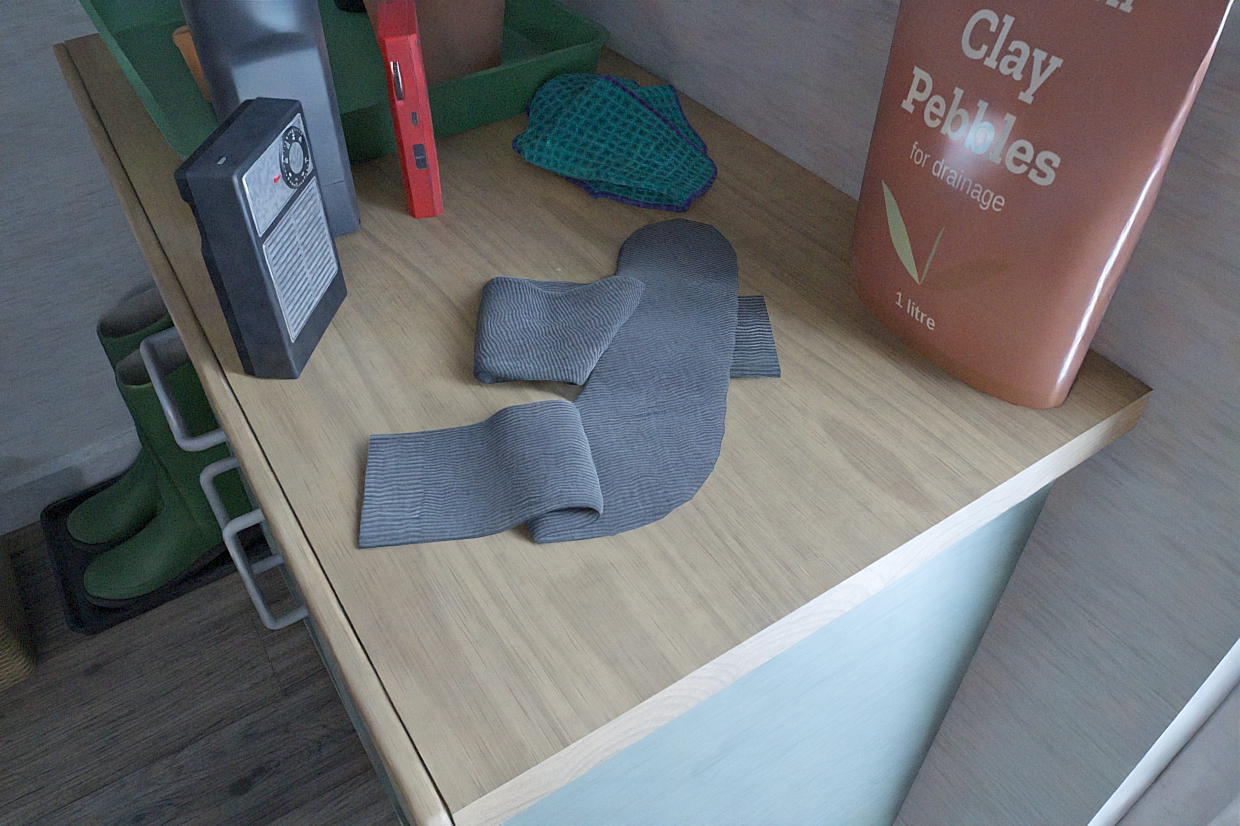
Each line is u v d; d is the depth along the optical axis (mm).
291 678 1280
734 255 556
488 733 339
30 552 1440
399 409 466
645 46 754
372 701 348
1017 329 438
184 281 549
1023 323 434
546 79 692
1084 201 389
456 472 430
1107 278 409
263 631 1336
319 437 452
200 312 526
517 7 799
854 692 551
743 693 453
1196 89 347
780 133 653
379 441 444
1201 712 642
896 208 471
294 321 471
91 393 1432
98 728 1222
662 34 727
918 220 459
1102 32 365
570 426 433
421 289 540
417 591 385
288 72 498
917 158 449
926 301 472
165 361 1273
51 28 1121
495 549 401
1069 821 666
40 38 1120
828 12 570
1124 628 554
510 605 380
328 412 465
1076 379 480
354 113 614
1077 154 383
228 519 767
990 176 416
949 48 424
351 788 1165
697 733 450
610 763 414
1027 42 391
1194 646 514
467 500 417
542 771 335
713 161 649
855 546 401
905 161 458
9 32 1098
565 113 623
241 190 406
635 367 477
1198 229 423
